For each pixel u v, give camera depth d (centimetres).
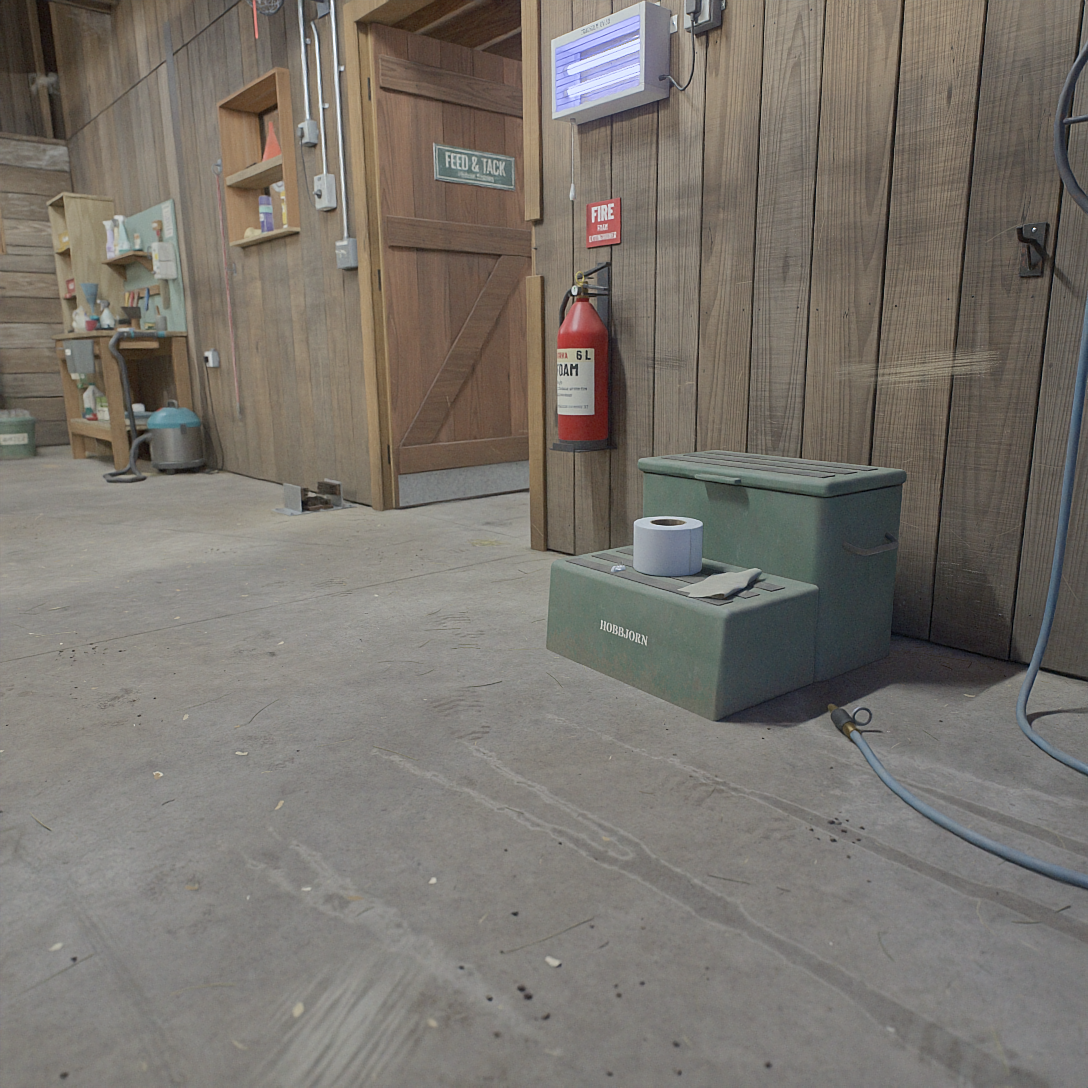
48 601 255.7
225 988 97.5
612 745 156.6
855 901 111.3
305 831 129.6
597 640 192.5
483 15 475.1
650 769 147.3
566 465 296.5
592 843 125.3
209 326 523.5
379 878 117.6
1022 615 189.9
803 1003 94.0
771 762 149.2
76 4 553.8
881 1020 91.5
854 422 213.0
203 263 515.1
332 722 168.1
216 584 272.2
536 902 112.0
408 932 106.5
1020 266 178.8
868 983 96.9
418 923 108.2
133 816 134.5
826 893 113.0
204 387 545.8
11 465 592.6
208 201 495.1
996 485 189.8
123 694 183.7
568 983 97.5
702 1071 85.3
